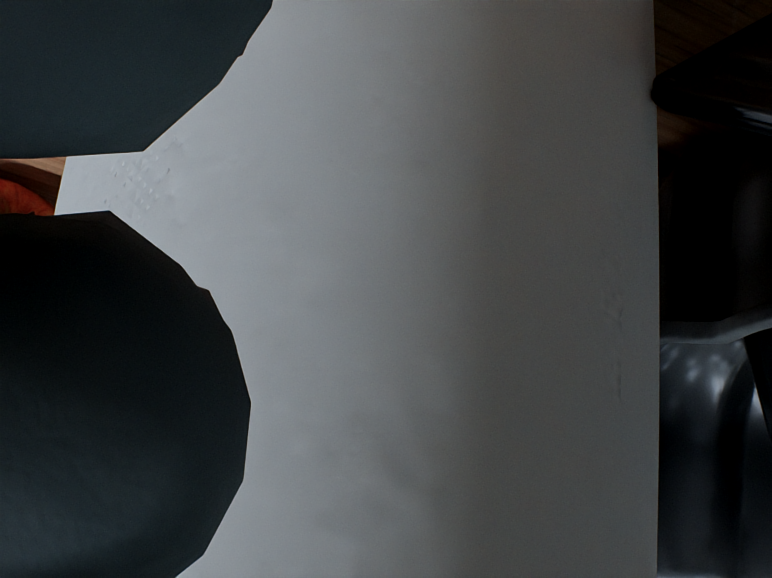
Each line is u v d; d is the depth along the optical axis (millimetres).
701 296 438
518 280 271
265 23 291
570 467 263
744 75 328
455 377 257
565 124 293
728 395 635
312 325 258
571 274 280
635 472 281
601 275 287
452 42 288
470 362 260
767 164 453
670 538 624
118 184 290
